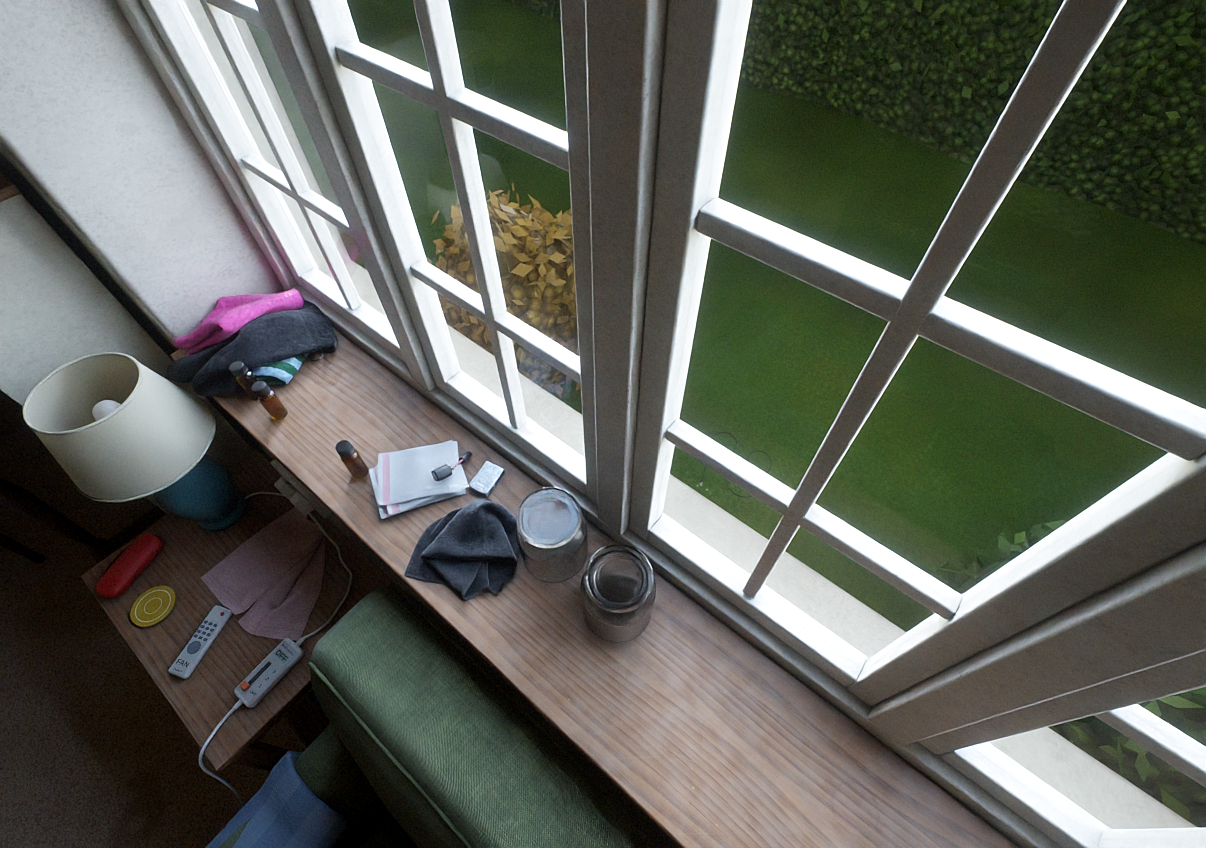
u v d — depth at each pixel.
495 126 0.554
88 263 1.433
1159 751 0.512
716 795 0.773
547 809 0.830
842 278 0.416
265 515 1.417
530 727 0.905
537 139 0.528
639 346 0.610
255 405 1.163
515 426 1.034
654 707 0.836
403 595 1.040
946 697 0.632
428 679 0.933
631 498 0.885
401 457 1.064
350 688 0.934
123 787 1.576
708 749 0.804
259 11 0.646
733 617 0.886
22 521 2.049
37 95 0.891
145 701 1.703
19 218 1.024
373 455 1.092
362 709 0.921
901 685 0.714
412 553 0.976
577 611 0.918
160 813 1.542
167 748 1.632
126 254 1.090
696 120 0.400
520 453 1.063
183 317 1.231
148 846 1.500
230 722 1.147
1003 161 0.307
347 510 1.024
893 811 0.762
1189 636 0.387
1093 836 0.688
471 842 0.824
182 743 1.639
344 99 0.685
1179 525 0.362
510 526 0.987
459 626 0.904
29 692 1.718
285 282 1.327
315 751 1.152
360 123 0.713
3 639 1.808
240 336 1.154
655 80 0.394
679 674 0.862
